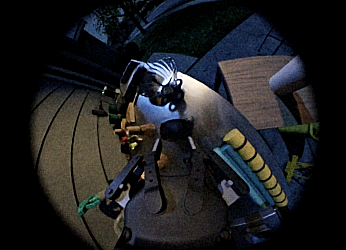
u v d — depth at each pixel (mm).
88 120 280
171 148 215
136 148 334
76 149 151
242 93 147
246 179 85
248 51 390
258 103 121
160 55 1344
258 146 91
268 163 72
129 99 382
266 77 87
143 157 78
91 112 326
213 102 148
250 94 133
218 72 206
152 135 259
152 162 65
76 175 100
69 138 135
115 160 296
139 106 309
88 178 134
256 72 104
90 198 78
